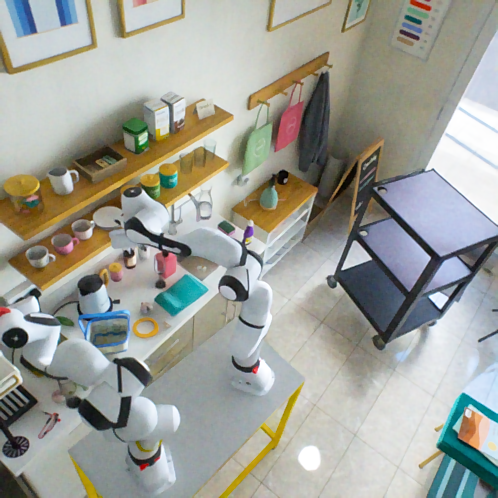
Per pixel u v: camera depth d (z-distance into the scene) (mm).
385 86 3751
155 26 1812
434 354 3471
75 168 1818
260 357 2233
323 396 3114
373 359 3362
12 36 1408
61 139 1751
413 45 3445
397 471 2865
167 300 2291
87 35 1599
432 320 3442
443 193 3019
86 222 1967
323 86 3244
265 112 2936
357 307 3655
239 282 1619
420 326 3402
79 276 2255
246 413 2042
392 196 2921
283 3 2449
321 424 2985
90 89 1739
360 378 3245
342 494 2730
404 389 3241
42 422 1876
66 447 2012
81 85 1698
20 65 1467
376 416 3078
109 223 2027
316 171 4360
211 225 2739
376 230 3270
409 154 3958
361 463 2863
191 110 2234
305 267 3854
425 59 3445
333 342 3406
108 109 1861
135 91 1929
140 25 1758
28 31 1436
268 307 1735
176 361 2566
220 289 1641
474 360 3490
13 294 1937
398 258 3118
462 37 3248
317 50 3074
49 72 1570
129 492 1778
